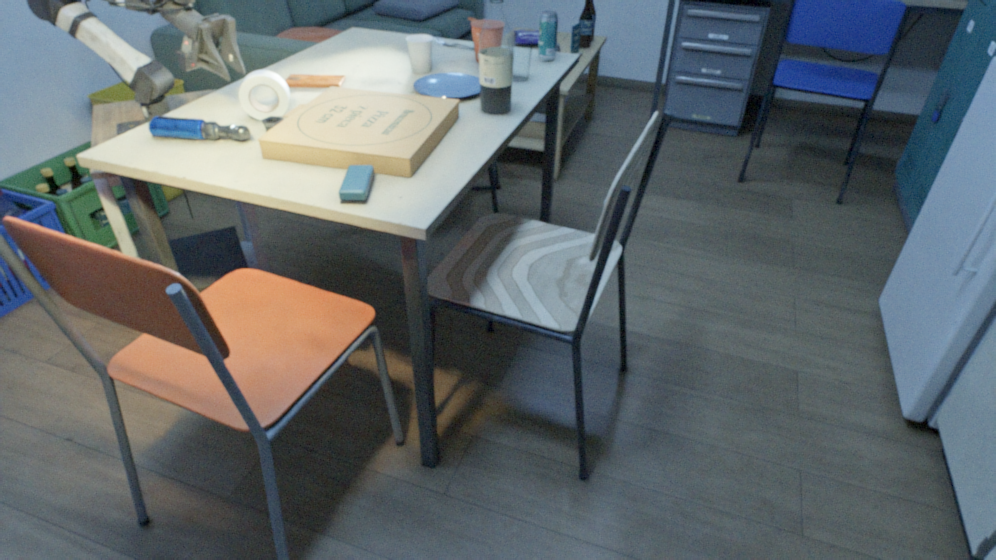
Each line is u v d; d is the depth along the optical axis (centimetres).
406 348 192.2
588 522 145.0
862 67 336.6
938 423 157.0
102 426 166.1
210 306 137.2
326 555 137.7
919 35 320.3
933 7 261.4
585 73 389.5
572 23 375.8
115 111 169.4
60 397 174.2
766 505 149.4
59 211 214.1
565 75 180.8
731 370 186.3
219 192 121.4
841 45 243.8
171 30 259.2
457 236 244.8
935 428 169.2
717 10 294.4
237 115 149.0
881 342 197.5
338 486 152.0
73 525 142.9
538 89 166.7
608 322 203.6
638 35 366.7
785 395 178.4
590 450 161.7
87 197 220.4
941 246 166.4
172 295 83.5
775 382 182.6
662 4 353.2
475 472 155.8
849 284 222.5
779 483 154.5
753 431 167.6
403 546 139.6
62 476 153.4
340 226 249.6
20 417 168.2
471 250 156.8
